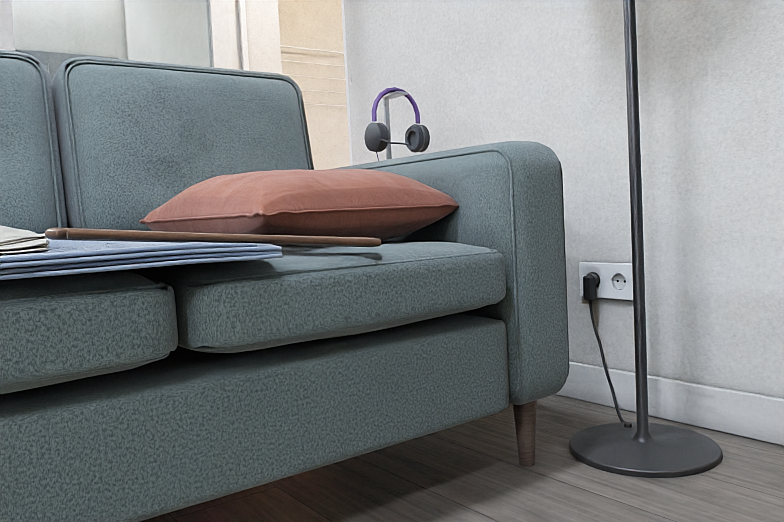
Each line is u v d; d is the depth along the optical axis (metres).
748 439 1.335
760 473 1.167
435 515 1.079
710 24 1.352
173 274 0.900
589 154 1.611
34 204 1.213
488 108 1.865
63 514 0.739
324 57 4.903
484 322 1.133
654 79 1.461
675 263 1.456
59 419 0.735
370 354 0.983
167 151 1.362
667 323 1.482
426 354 1.045
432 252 1.044
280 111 1.539
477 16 1.871
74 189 1.279
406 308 0.983
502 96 1.820
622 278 1.564
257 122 1.500
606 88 1.559
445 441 1.426
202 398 0.833
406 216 1.159
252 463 0.874
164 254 0.767
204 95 1.433
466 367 1.096
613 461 1.228
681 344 1.459
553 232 1.188
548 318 1.184
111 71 1.336
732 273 1.357
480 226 1.187
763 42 1.273
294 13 4.751
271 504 1.152
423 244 1.094
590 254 1.632
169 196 1.356
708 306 1.403
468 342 1.098
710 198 1.382
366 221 1.101
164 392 0.806
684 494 1.103
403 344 1.021
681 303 1.451
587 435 1.372
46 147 1.259
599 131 1.584
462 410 1.093
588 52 1.590
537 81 1.720
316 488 1.212
